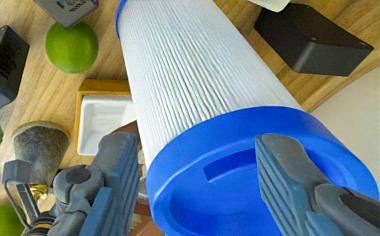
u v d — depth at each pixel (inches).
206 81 7.07
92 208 2.83
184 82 7.38
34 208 12.25
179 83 7.41
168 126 6.84
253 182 7.19
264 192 3.81
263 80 7.08
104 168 3.48
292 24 12.69
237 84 6.82
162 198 6.29
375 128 13.95
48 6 10.73
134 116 15.95
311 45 11.66
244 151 6.31
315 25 12.98
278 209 3.32
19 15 13.97
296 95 16.08
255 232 7.66
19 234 20.61
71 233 2.59
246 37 15.12
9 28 13.87
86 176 3.30
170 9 10.06
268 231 7.62
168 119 7.01
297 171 3.10
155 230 19.51
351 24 15.00
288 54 12.69
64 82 16.38
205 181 6.98
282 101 6.53
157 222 6.82
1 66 11.86
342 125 14.76
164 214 6.66
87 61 12.89
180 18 9.45
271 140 3.69
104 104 16.13
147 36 9.70
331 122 15.13
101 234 2.60
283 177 3.06
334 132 14.92
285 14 13.50
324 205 2.74
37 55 15.27
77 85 16.58
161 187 6.10
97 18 14.45
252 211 7.86
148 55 8.99
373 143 13.89
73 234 2.61
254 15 15.19
